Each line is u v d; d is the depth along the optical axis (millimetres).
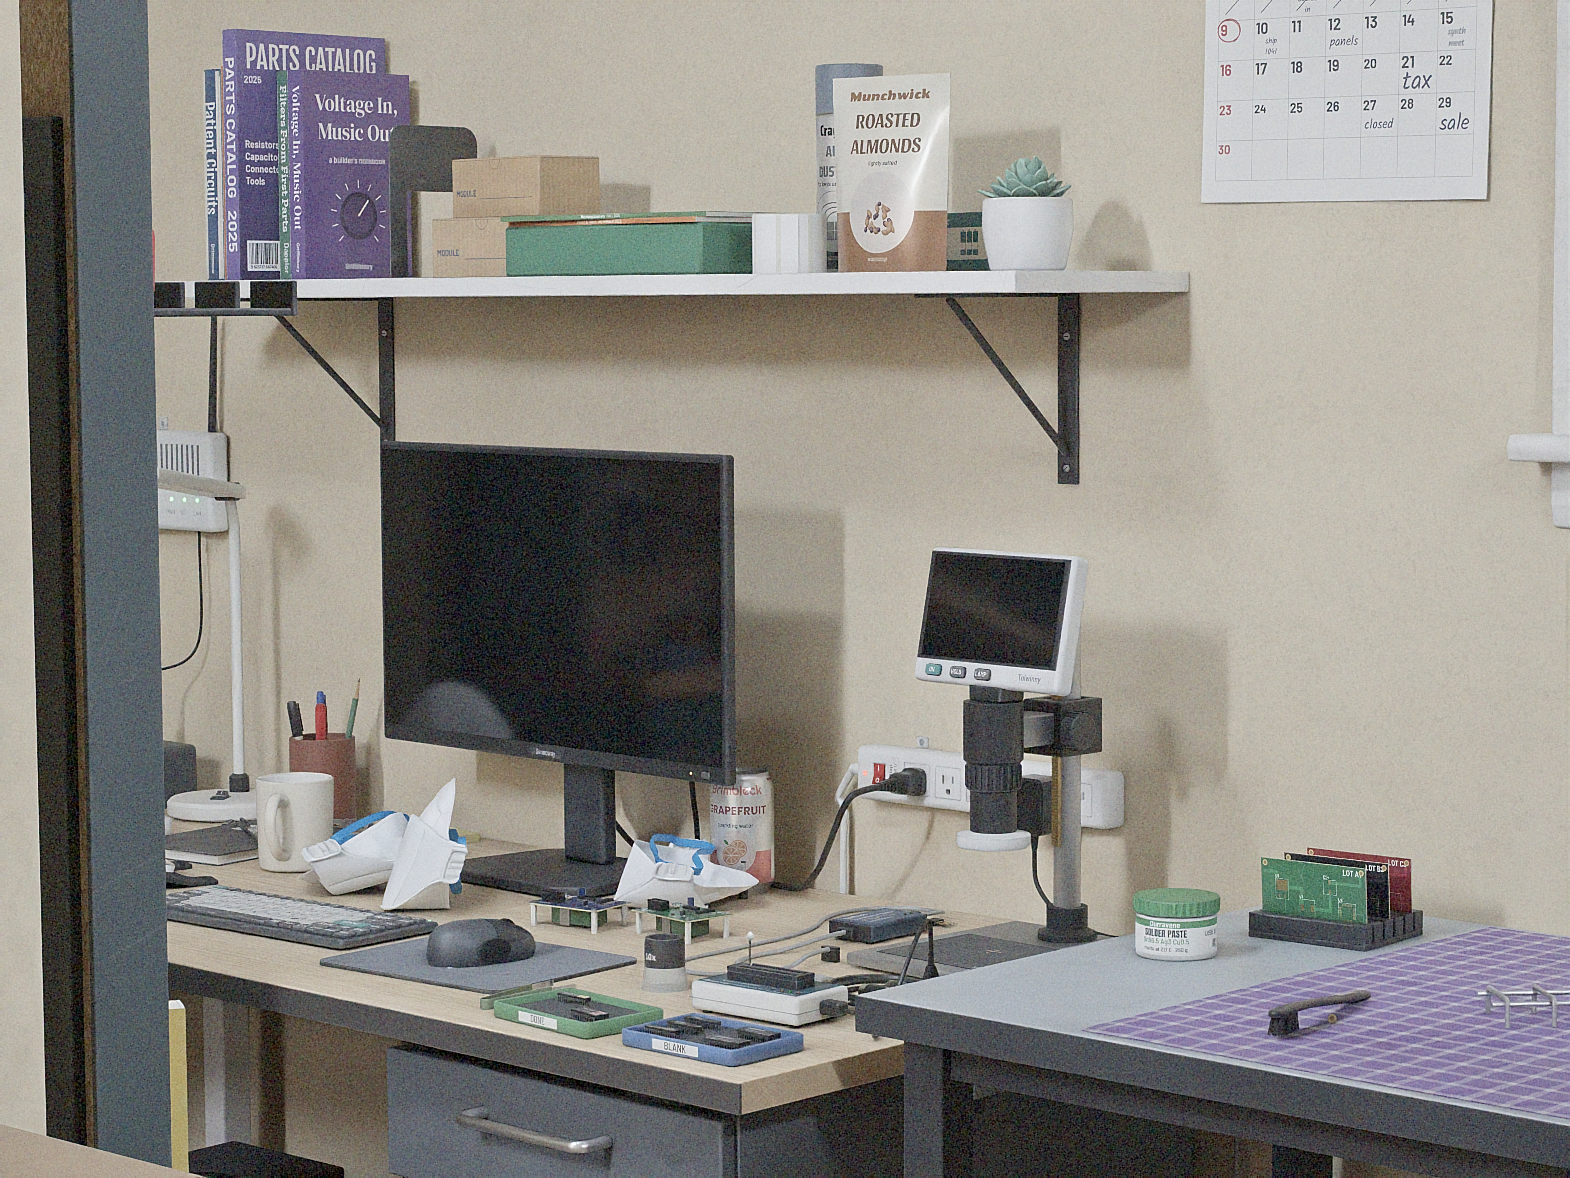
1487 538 2946
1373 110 2994
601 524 3435
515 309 3780
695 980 2882
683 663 3361
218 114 3816
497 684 3568
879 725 3447
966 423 3342
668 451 3629
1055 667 2975
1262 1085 2392
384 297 3925
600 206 3676
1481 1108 2273
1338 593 3055
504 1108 2854
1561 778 2911
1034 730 3062
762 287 3173
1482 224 2929
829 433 3468
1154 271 3107
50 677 812
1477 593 2956
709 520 3322
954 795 3341
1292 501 3083
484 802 3869
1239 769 3143
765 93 3498
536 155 3490
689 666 3355
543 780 3798
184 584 4229
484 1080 2869
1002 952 3058
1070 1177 2999
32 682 777
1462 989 2657
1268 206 3080
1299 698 3092
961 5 3312
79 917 816
